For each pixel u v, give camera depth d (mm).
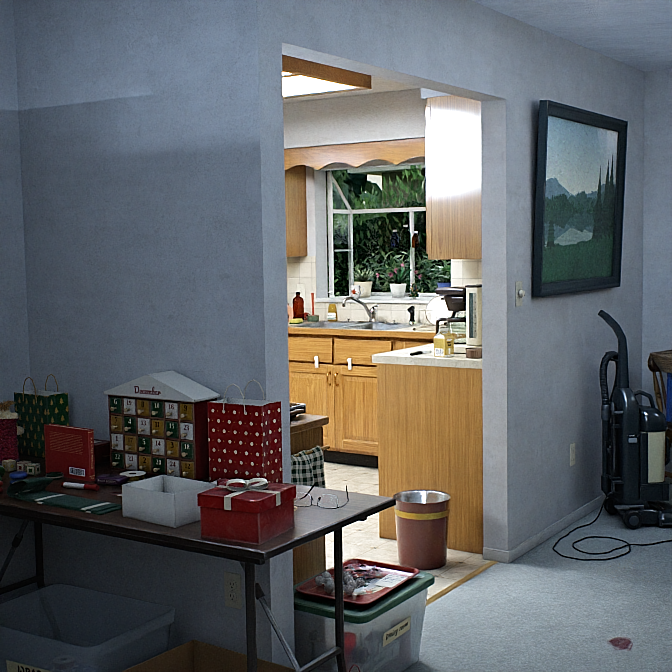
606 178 5577
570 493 5392
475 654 3712
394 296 7498
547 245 4968
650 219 6220
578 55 5284
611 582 4468
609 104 5688
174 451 3245
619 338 5341
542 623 4002
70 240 3636
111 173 3501
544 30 4910
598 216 5517
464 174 4783
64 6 3560
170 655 3174
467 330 5093
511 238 4683
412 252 7625
